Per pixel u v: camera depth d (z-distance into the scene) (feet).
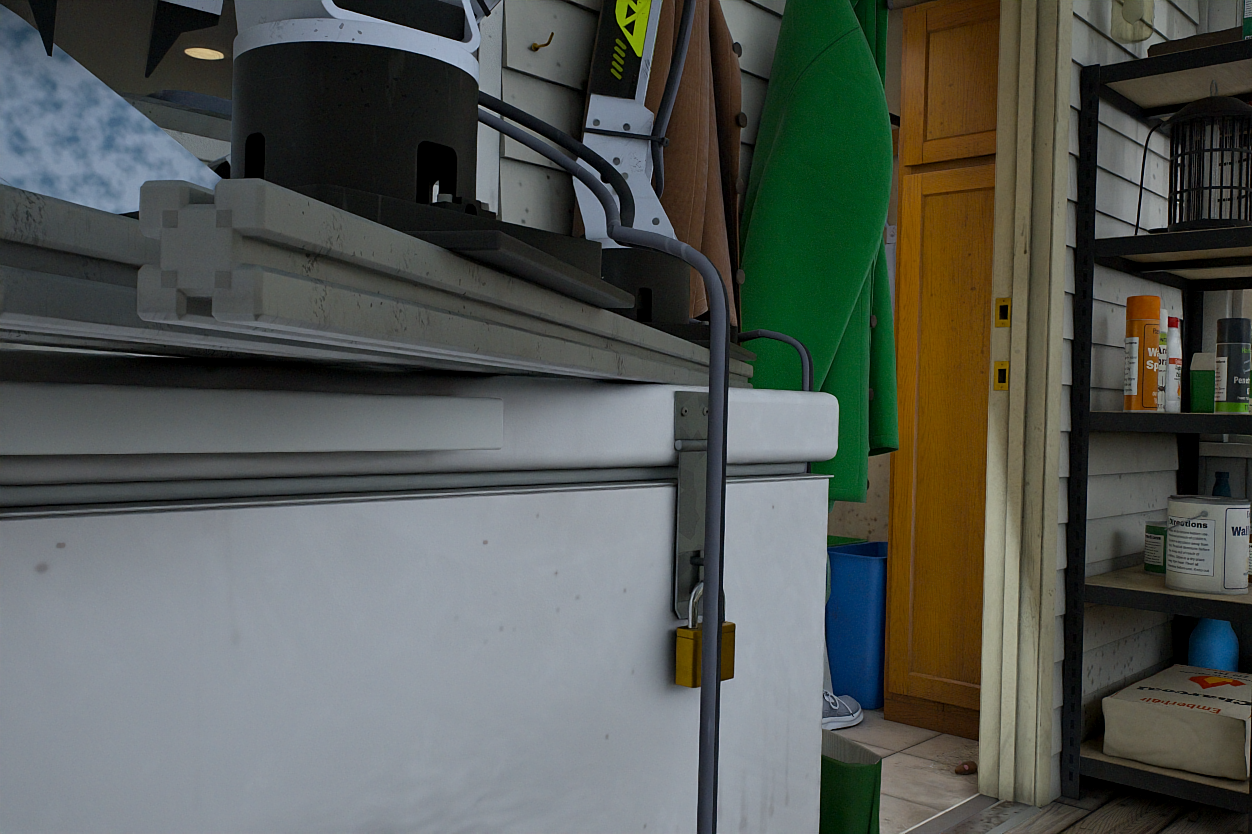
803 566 2.531
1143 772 7.926
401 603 1.726
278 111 1.333
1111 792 8.422
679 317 3.004
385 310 0.972
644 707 2.145
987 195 9.607
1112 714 8.205
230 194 0.782
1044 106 8.058
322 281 0.870
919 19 10.033
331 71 1.321
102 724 1.399
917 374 10.003
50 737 1.355
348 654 1.658
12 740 1.324
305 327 0.848
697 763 2.267
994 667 8.246
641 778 2.143
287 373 1.581
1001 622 8.215
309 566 1.607
